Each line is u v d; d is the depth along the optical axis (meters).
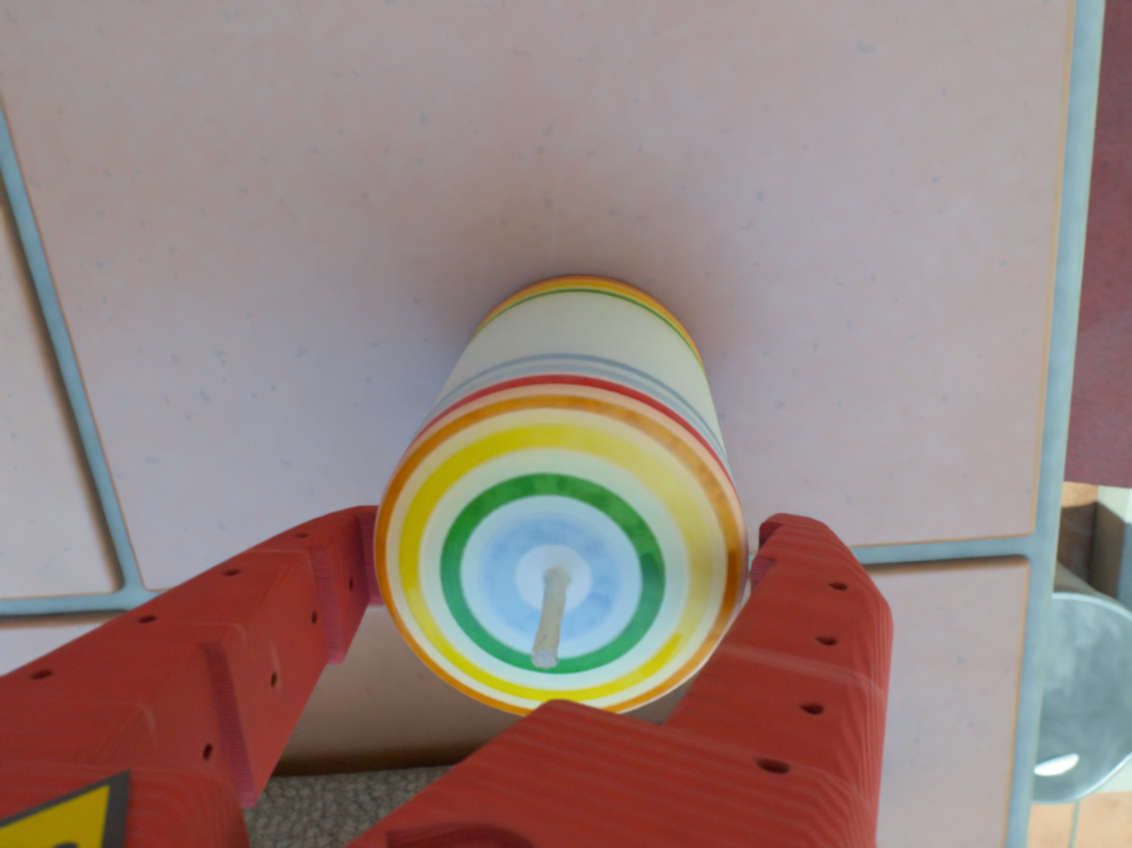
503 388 0.093
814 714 0.065
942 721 0.169
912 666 0.165
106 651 0.075
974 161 0.134
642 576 0.094
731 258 0.140
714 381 0.147
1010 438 0.148
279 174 0.139
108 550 0.166
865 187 0.136
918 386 0.146
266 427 0.154
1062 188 0.137
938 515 0.154
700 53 0.130
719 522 0.093
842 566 0.087
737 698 0.067
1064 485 1.068
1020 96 0.130
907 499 0.153
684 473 0.091
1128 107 0.464
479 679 0.100
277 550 0.094
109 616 0.171
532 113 0.134
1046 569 0.160
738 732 0.062
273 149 0.138
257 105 0.136
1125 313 0.498
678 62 0.131
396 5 0.130
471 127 0.136
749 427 0.150
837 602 0.080
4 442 0.158
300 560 0.093
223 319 0.148
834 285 0.141
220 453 0.156
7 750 0.061
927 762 0.172
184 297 0.147
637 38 0.130
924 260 0.139
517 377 0.095
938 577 0.158
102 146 0.139
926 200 0.136
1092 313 0.508
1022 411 0.147
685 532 0.092
